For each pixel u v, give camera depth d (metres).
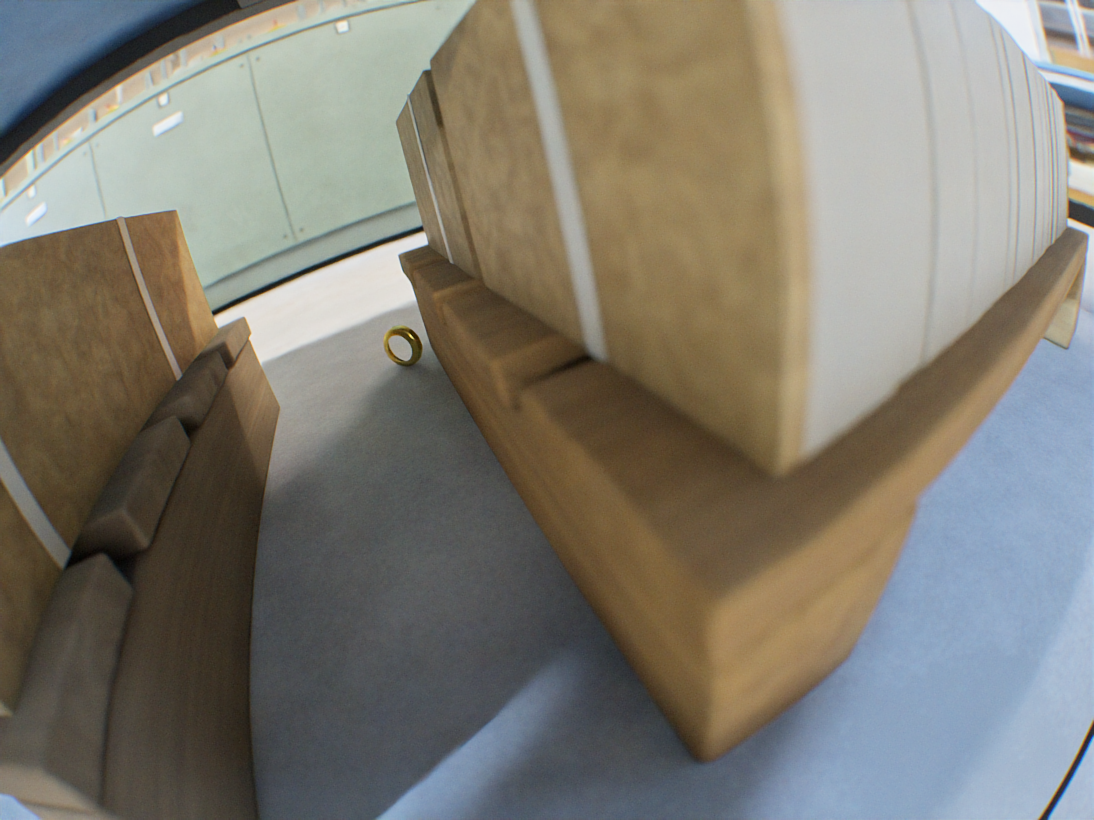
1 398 0.098
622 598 0.149
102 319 0.201
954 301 0.115
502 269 0.235
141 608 0.135
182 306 0.334
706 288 0.098
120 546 0.149
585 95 0.106
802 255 0.075
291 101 1.172
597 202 0.125
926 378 0.112
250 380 0.421
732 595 0.077
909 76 0.072
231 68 1.024
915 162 0.083
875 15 0.060
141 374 0.242
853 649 0.145
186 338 0.330
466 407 0.398
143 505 0.164
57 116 0.253
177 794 0.089
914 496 0.099
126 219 0.242
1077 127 1.146
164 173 1.076
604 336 0.156
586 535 0.163
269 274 1.397
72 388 0.158
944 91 0.078
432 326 0.429
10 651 0.062
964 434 0.105
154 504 0.174
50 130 0.266
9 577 0.078
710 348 0.105
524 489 0.260
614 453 0.119
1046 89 0.132
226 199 1.220
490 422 0.288
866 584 0.109
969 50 0.078
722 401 0.109
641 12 0.072
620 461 0.116
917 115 0.078
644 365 0.139
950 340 0.123
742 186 0.075
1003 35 0.086
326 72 1.173
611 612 0.173
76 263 0.174
